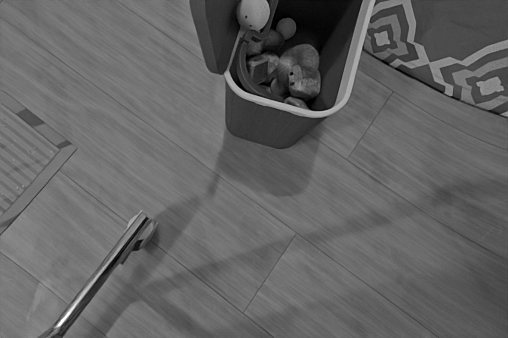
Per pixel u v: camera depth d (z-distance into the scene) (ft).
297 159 2.016
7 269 1.902
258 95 1.264
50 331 1.485
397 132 2.046
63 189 1.984
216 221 1.948
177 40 2.162
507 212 1.960
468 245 1.925
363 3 1.426
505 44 2.115
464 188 1.983
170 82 2.109
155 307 1.862
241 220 1.949
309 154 2.022
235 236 1.932
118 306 1.863
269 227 1.941
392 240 1.927
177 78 2.114
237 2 1.318
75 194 1.979
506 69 2.085
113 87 2.103
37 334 1.841
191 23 2.184
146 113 2.071
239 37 1.412
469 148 2.027
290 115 1.323
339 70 1.497
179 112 2.073
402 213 1.956
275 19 2.124
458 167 2.006
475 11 2.162
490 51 2.109
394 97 2.088
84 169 2.006
